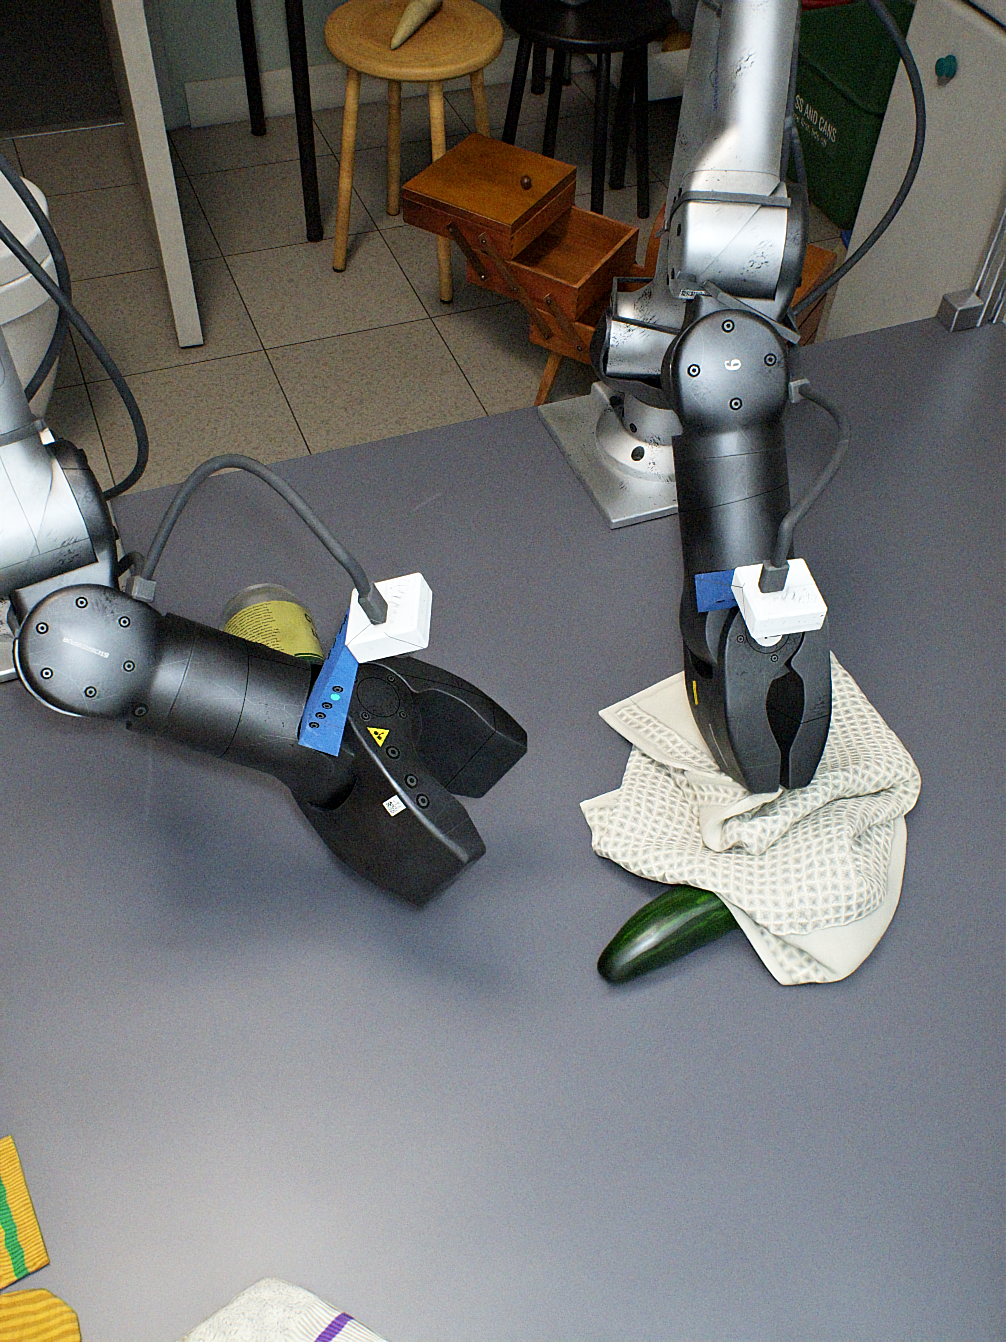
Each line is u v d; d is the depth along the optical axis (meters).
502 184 2.116
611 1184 0.690
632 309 0.972
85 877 0.800
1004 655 0.951
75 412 2.245
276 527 1.012
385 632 0.575
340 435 2.232
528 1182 0.689
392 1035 0.740
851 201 2.673
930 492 1.068
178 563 0.982
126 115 2.515
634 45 2.290
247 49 2.755
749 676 0.723
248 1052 0.730
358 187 2.775
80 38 3.174
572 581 0.985
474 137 2.214
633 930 0.754
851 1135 0.712
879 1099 0.726
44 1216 0.669
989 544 1.029
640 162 2.634
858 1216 0.684
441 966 0.769
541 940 0.783
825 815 0.780
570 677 0.922
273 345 2.394
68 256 2.558
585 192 2.797
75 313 0.667
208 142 2.874
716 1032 0.748
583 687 0.916
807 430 1.116
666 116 3.035
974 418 1.135
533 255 2.222
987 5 1.809
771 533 0.722
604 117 2.393
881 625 0.967
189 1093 0.714
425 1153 0.697
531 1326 0.643
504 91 3.087
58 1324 0.633
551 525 1.026
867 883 0.746
